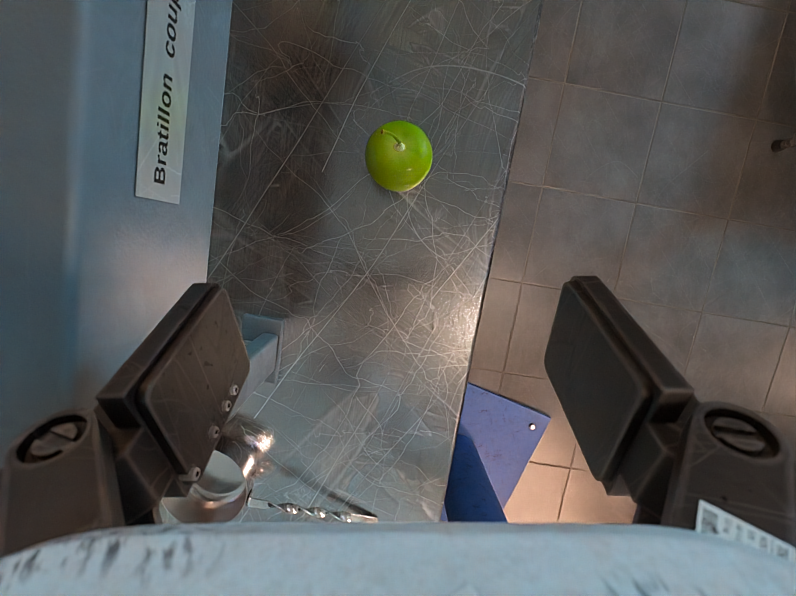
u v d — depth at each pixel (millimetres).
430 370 330
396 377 330
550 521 1333
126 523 70
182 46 124
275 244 312
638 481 69
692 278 1215
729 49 1117
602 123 1141
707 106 1139
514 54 294
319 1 286
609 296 85
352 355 326
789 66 1127
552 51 1110
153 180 120
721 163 1164
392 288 319
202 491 341
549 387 1261
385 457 341
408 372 329
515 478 1292
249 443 337
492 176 307
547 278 1207
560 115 1136
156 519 72
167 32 116
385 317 322
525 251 1194
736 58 1121
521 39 292
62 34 87
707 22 1105
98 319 107
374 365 328
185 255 148
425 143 265
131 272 118
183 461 78
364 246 313
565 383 96
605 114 1138
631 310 1227
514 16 290
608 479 79
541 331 1232
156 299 133
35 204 93
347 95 296
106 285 108
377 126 300
